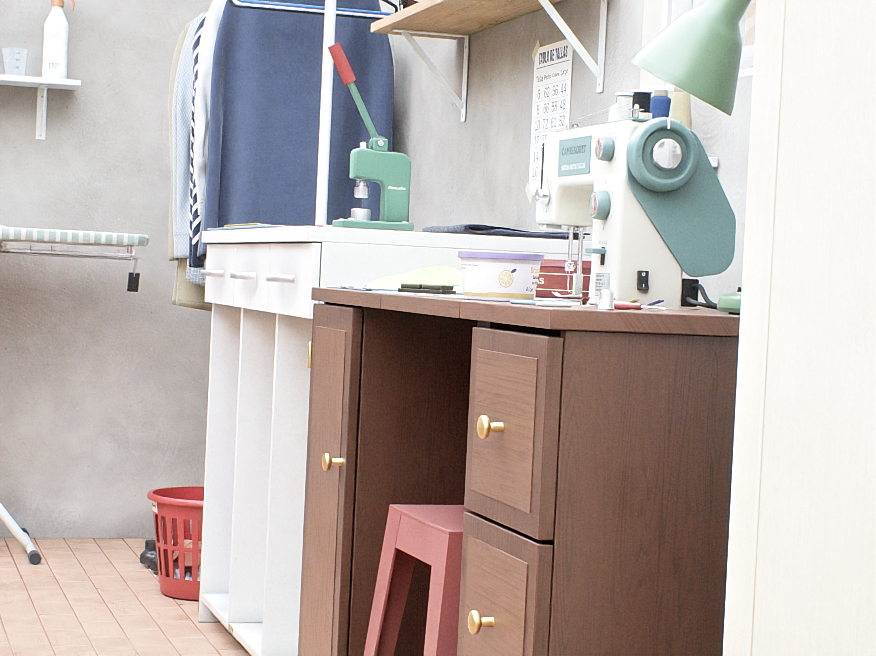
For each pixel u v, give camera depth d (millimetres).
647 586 2033
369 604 2832
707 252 2376
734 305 2125
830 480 1677
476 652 2179
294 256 3249
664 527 2036
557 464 2001
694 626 2051
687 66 2138
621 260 2349
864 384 1626
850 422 1646
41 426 5252
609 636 2023
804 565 1717
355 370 2813
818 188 1718
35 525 5258
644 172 2318
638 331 2009
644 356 2021
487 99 4008
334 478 2872
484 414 2183
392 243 3158
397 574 2769
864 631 1610
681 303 2381
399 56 4704
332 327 2927
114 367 5303
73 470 5283
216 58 4433
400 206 3235
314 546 2984
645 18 3197
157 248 5324
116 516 5322
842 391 1662
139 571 4774
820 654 1683
